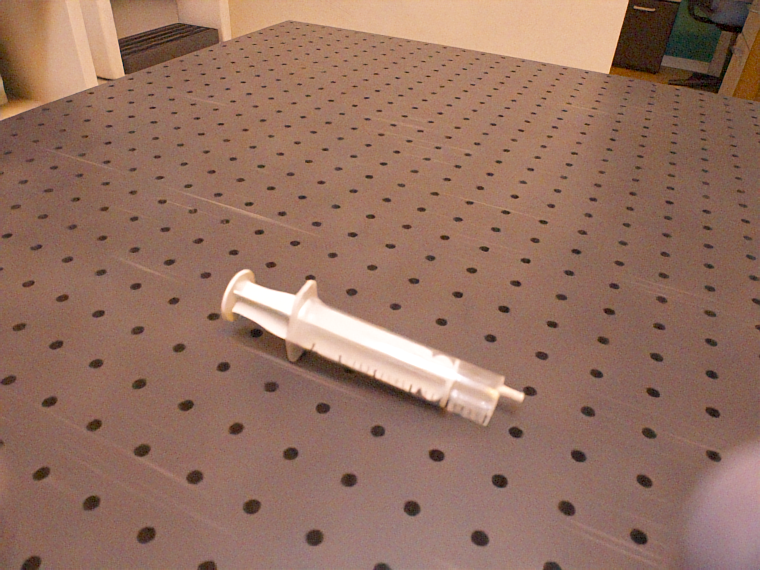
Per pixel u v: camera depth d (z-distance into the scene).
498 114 0.527
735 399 0.249
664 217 0.385
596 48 1.086
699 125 0.534
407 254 0.330
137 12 1.027
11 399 0.230
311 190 0.388
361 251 0.331
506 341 0.274
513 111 0.536
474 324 0.283
